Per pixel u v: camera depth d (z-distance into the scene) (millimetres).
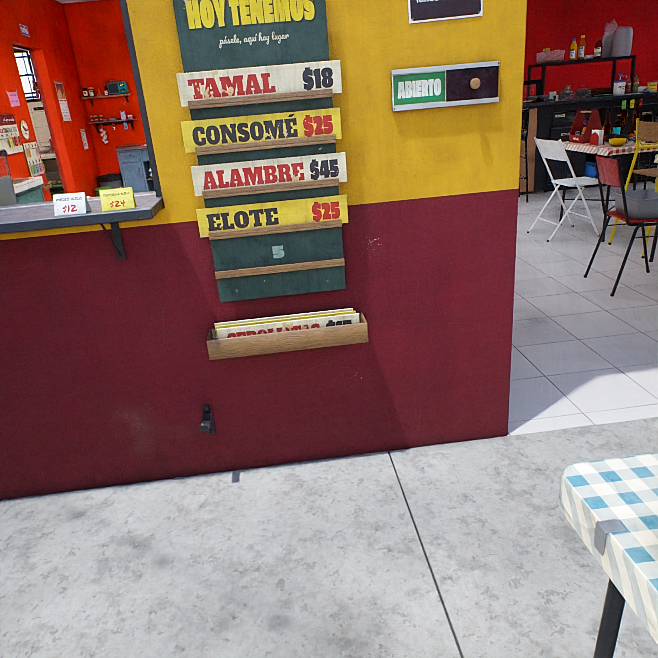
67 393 1999
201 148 1700
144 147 8059
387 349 2058
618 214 3603
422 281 1976
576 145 4828
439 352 2082
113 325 1925
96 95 8032
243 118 1689
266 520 1901
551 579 1583
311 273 1891
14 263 1819
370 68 1712
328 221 1817
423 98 1752
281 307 1960
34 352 1933
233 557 1758
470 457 2131
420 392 2136
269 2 1594
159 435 2095
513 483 1973
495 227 1931
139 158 8138
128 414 2052
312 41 1640
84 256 1833
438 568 1652
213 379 2034
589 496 733
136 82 1701
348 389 2101
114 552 1820
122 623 1564
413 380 2114
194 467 2159
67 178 7278
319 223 1816
